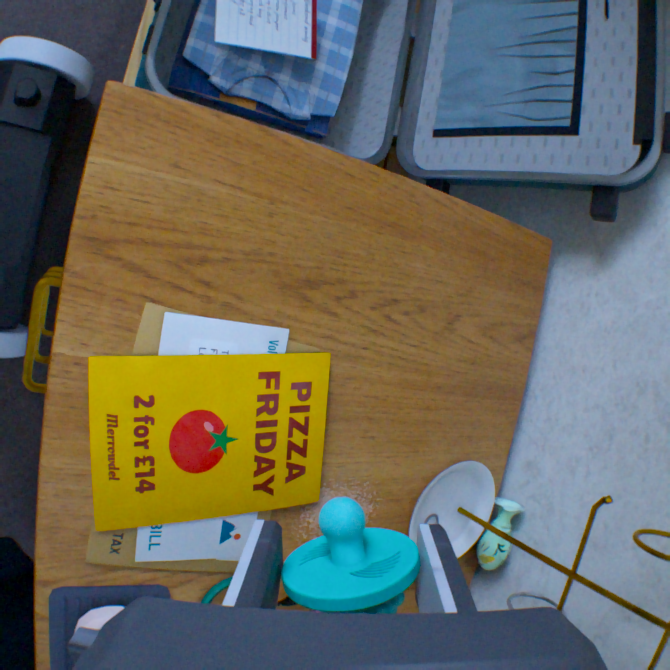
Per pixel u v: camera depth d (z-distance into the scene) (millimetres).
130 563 393
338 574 143
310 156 426
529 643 82
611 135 502
